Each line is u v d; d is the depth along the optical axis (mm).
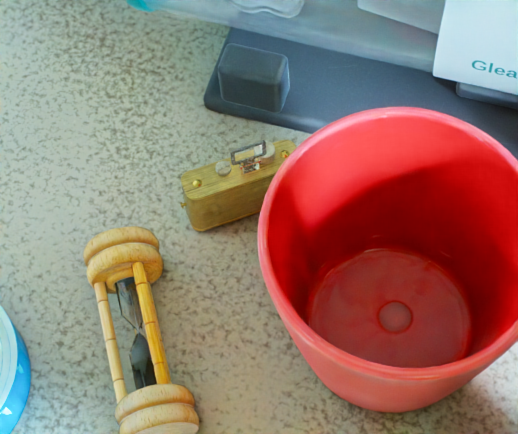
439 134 434
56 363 494
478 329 477
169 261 513
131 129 546
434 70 495
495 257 453
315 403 481
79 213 527
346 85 537
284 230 435
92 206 528
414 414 476
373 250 502
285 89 525
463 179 446
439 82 535
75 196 531
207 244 516
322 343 390
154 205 527
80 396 487
